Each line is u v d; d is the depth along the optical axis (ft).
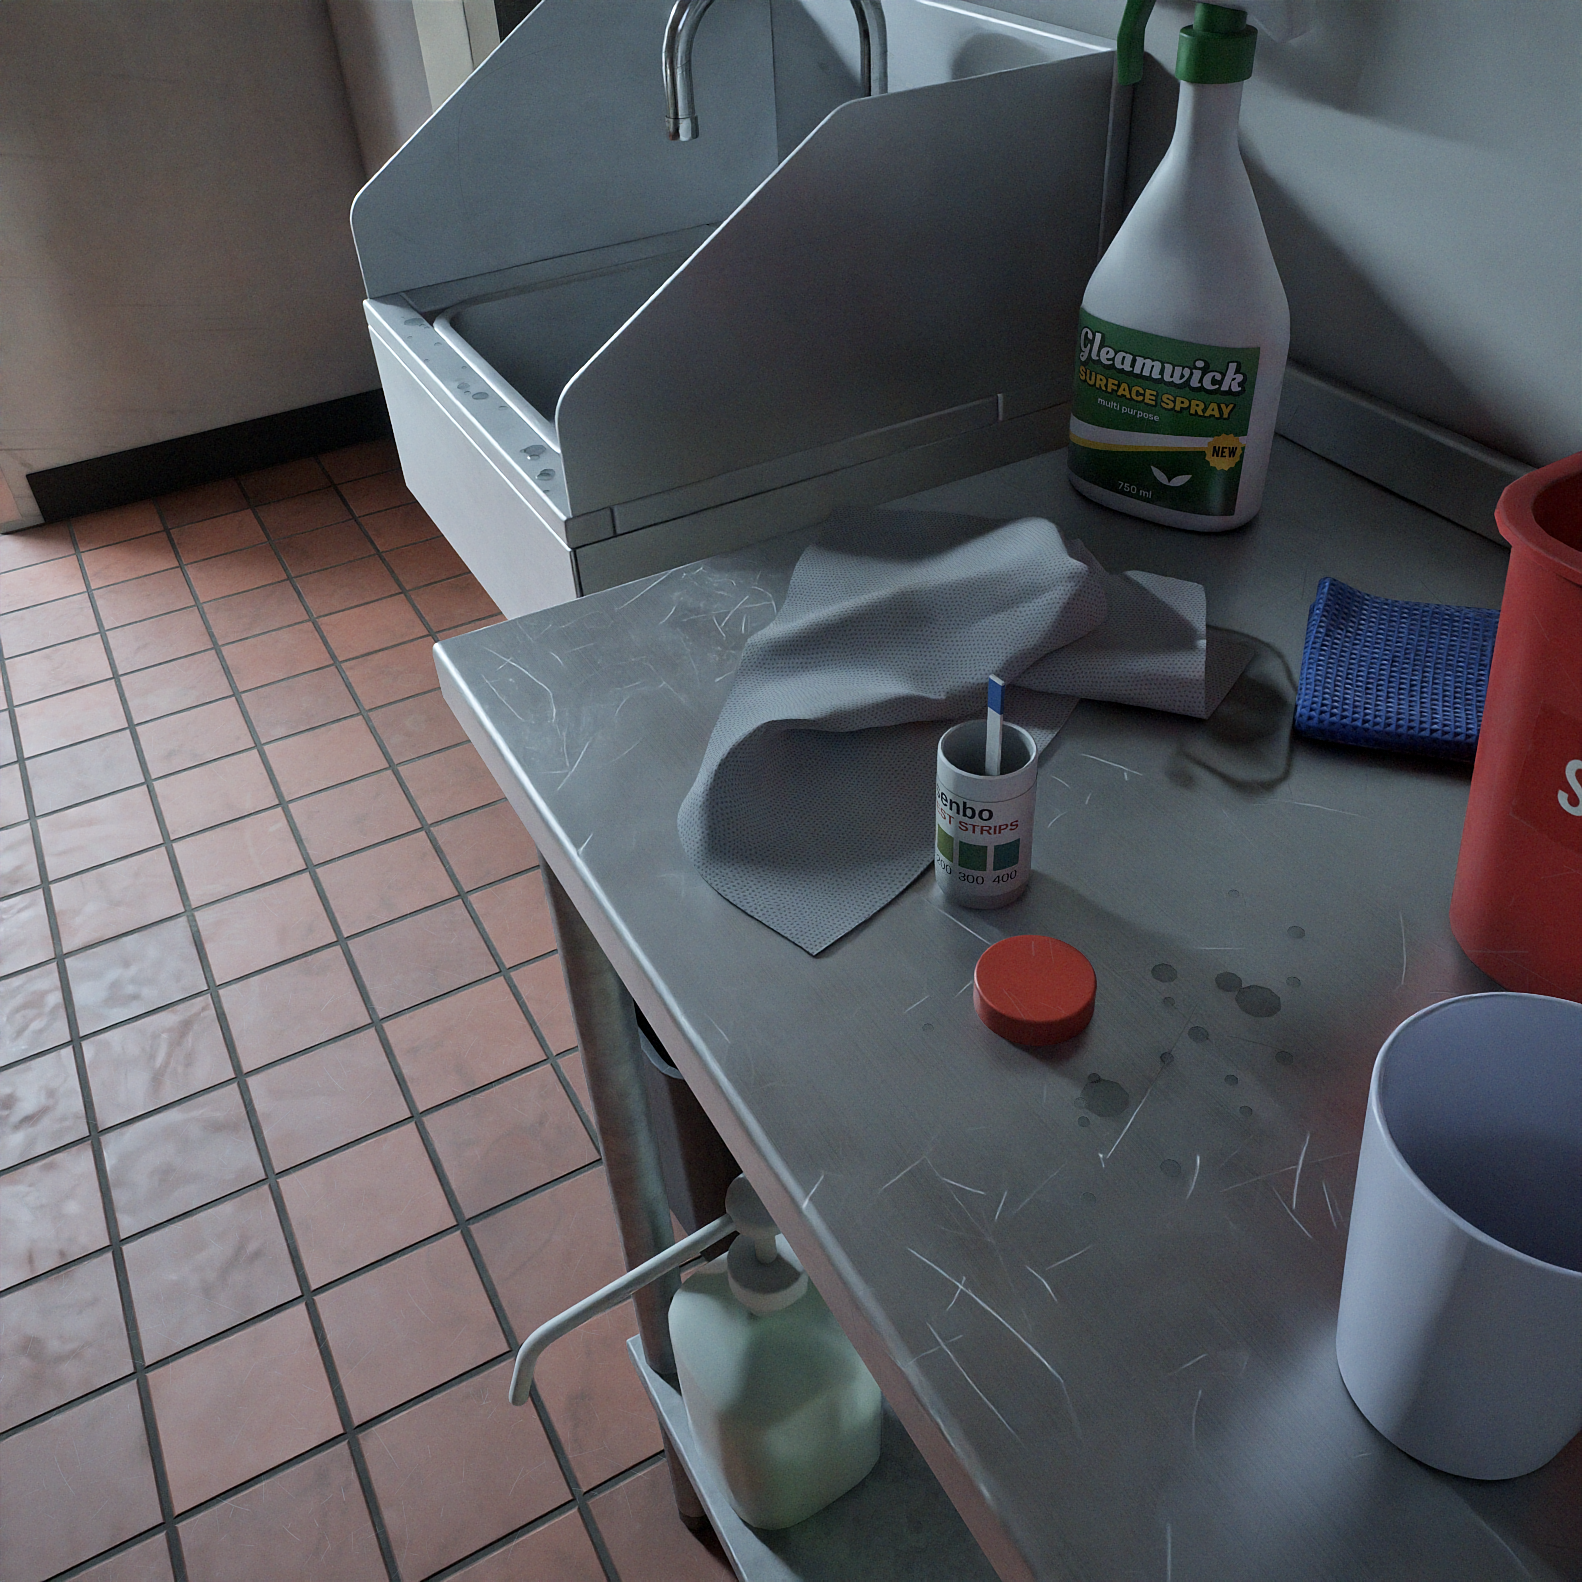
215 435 9.212
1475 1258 0.978
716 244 2.514
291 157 8.575
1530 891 1.477
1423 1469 1.184
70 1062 5.464
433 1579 3.922
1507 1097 1.181
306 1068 5.380
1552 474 1.381
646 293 3.796
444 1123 5.143
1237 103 2.075
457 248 3.686
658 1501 4.055
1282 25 1.945
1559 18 2.000
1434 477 2.387
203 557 8.547
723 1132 1.588
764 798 1.891
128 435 8.977
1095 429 2.416
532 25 3.486
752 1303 2.830
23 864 6.400
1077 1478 1.193
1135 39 2.121
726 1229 2.704
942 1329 1.304
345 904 6.082
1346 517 2.422
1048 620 2.036
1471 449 2.312
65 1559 4.015
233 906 6.109
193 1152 5.100
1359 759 1.914
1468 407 2.344
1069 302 2.958
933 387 2.908
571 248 3.830
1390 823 1.811
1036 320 2.942
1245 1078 1.509
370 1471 4.166
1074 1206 1.398
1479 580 2.246
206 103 8.214
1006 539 2.232
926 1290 1.335
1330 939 1.659
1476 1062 1.165
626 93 3.681
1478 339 2.285
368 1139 5.105
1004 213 2.765
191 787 6.780
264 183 8.581
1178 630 2.115
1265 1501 1.171
